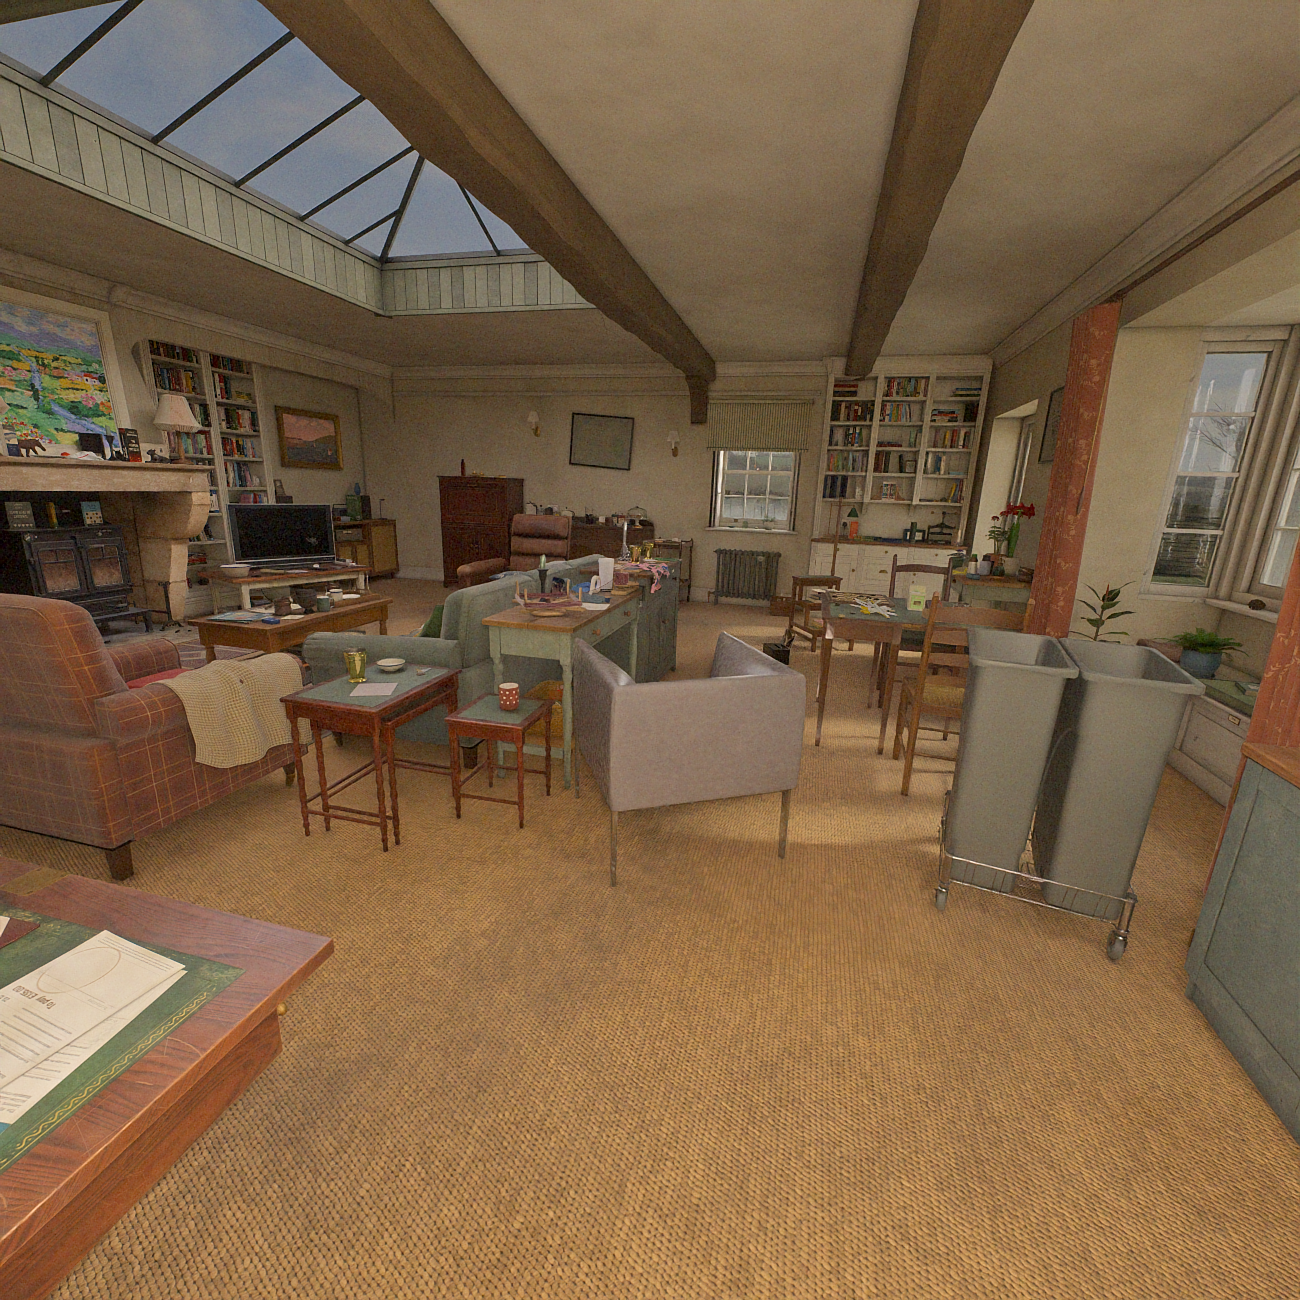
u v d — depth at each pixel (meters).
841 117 2.331
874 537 6.765
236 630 3.709
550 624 2.605
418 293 5.150
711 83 2.163
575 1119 1.343
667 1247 1.123
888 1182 1.242
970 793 1.950
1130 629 3.875
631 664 3.674
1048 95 2.163
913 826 2.590
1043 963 1.846
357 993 1.651
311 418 7.435
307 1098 1.368
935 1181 1.247
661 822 2.551
